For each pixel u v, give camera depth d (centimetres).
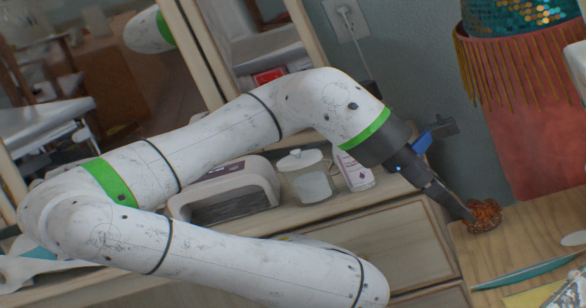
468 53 290.5
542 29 279.6
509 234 254.9
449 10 333.4
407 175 254.3
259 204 307.6
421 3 333.0
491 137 310.9
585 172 284.6
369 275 250.0
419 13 333.6
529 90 282.1
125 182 251.4
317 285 245.4
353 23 333.7
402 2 332.9
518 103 285.5
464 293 301.6
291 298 245.2
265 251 244.1
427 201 296.0
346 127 251.0
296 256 245.6
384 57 336.6
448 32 334.9
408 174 254.3
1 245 325.6
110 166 252.4
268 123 260.0
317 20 334.2
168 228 237.8
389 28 334.6
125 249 234.4
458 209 256.9
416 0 332.8
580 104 280.5
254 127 259.4
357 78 338.1
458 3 332.9
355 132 251.2
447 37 335.2
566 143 283.7
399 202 296.0
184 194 303.2
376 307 250.1
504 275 237.4
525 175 294.3
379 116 252.1
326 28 334.7
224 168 311.2
